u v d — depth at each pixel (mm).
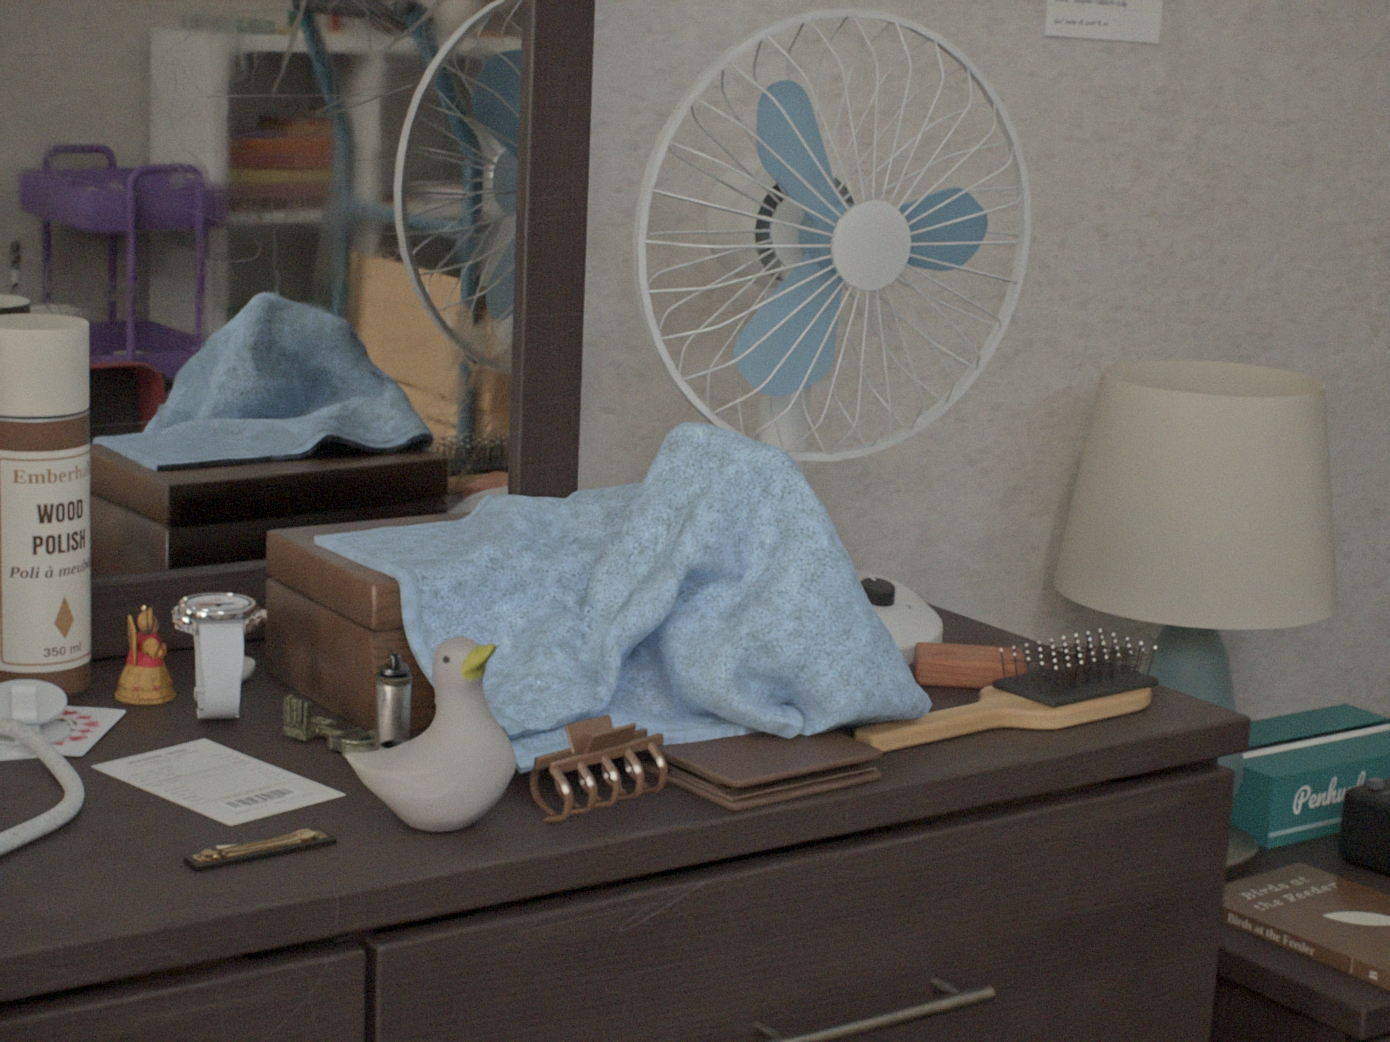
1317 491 1977
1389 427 2408
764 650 1475
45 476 1527
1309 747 2201
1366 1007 1811
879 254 1678
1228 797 1648
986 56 2040
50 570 1541
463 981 1335
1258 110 2226
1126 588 1972
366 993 1317
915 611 1759
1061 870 1573
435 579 1521
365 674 1523
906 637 1730
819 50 1946
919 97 2010
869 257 1675
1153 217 2179
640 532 1528
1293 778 2128
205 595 1545
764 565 1509
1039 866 1561
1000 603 2166
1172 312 2214
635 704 1533
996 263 2089
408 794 1351
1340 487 2384
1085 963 1602
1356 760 2170
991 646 1711
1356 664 2448
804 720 1507
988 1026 1564
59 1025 1207
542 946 1360
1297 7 2229
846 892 1475
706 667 1482
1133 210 2164
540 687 1475
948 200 1697
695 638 1499
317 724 1519
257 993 1266
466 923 1337
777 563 1499
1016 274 1778
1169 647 2048
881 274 1682
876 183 2002
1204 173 2203
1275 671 2383
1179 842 1629
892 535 2083
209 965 1364
